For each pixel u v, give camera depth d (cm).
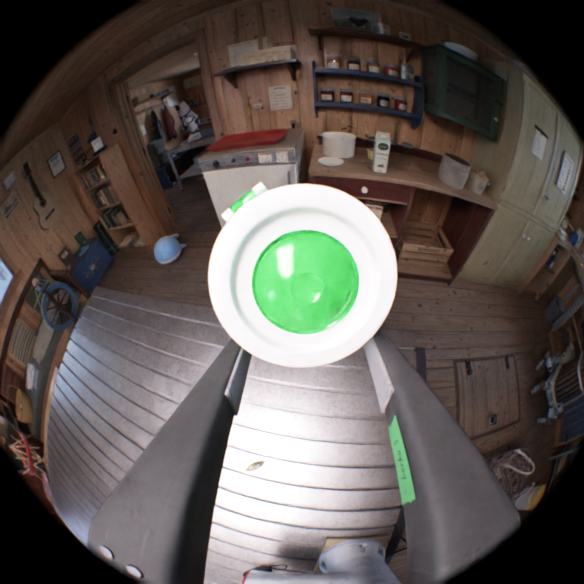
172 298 168.8
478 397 97.3
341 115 109.5
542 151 35.0
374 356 7.6
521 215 81.3
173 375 49.9
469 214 115.5
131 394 46.0
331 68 72.4
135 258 209.0
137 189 170.0
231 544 22.0
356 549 17.1
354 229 6.1
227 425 5.8
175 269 189.2
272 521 27.9
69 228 154.7
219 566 15.1
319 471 34.9
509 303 134.2
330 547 20.3
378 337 8.1
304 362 7.2
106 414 41.1
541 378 81.9
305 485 33.8
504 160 65.3
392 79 69.0
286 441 39.7
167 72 165.1
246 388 47.6
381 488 30.8
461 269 140.9
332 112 108.9
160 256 178.8
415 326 137.0
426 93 70.9
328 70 73.9
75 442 31.6
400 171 100.3
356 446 37.5
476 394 99.0
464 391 102.9
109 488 25.2
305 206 5.7
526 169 54.9
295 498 31.1
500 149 64.9
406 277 160.7
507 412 81.4
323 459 36.6
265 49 61.8
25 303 91.1
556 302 94.6
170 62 123.1
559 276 88.8
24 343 78.4
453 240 143.5
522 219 83.1
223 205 119.1
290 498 31.2
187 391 47.3
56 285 96.2
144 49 47.6
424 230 161.0
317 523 26.4
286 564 17.7
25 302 91.1
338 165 99.8
